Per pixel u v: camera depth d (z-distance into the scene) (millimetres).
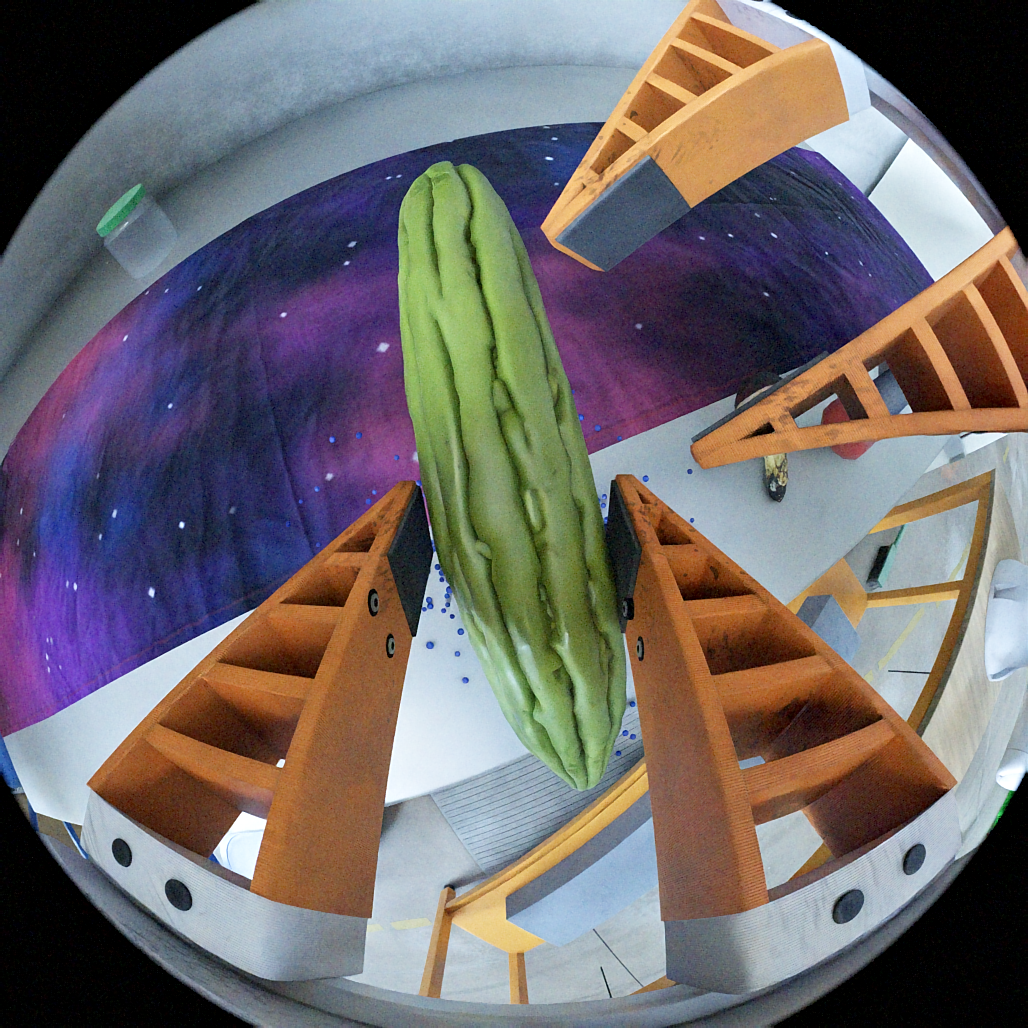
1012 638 215
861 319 237
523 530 78
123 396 205
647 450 205
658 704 59
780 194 270
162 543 186
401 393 206
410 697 178
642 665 70
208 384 206
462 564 83
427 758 172
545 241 231
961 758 238
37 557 175
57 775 131
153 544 185
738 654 62
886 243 281
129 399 204
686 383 213
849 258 257
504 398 79
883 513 204
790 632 52
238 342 212
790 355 222
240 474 195
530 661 81
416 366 85
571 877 651
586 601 82
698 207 250
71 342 221
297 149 268
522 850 867
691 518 197
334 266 225
